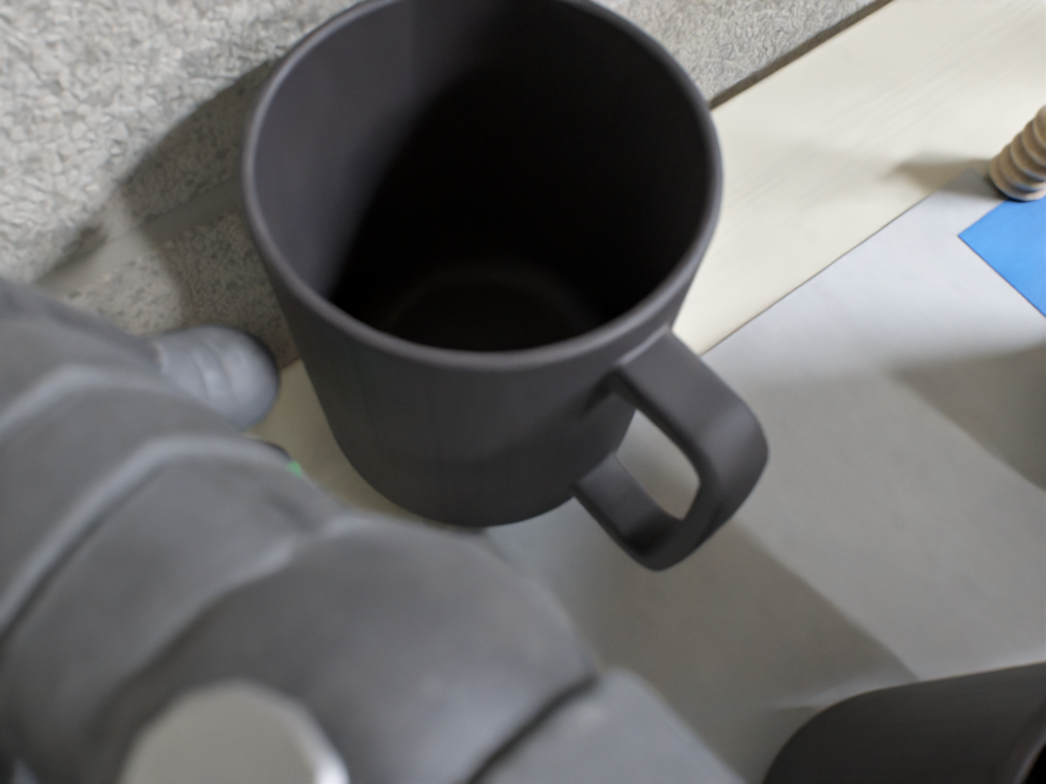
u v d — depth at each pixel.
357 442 0.190
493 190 0.225
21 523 0.053
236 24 0.167
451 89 0.191
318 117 0.174
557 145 0.203
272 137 0.159
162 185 0.188
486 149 0.211
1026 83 0.308
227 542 0.050
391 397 0.151
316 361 0.160
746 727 0.217
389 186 0.212
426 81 0.187
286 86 0.159
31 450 0.055
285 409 0.246
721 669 0.222
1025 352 0.263
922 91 0.304
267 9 0.169
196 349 0.138
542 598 0.055
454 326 0.245
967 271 0.274
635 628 0.225
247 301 0.242
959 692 0.148
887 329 0.264
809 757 0.181
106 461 0.054
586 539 0.234
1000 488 0.245
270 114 0.156
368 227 0.219
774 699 0.220
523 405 0.148
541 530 0.234
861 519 0.240
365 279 0.235
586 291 0.244
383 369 0.141
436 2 0.169
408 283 0.248
